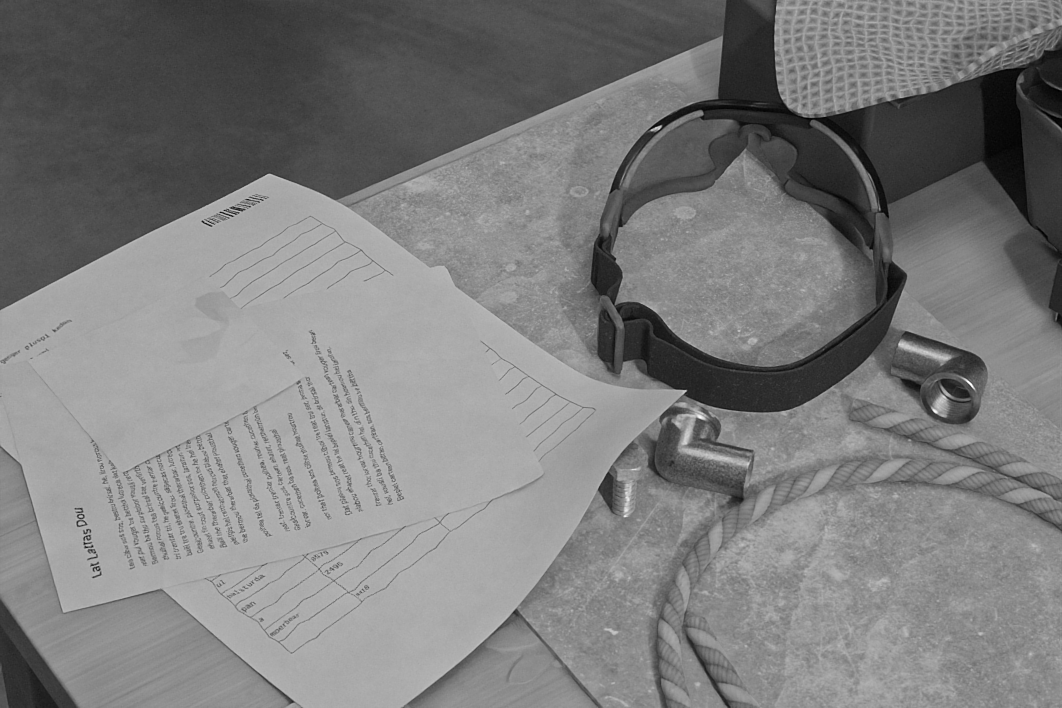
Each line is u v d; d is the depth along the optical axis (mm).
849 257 1292
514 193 1319
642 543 1164
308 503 1178
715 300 1270
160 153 2633
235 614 1136
